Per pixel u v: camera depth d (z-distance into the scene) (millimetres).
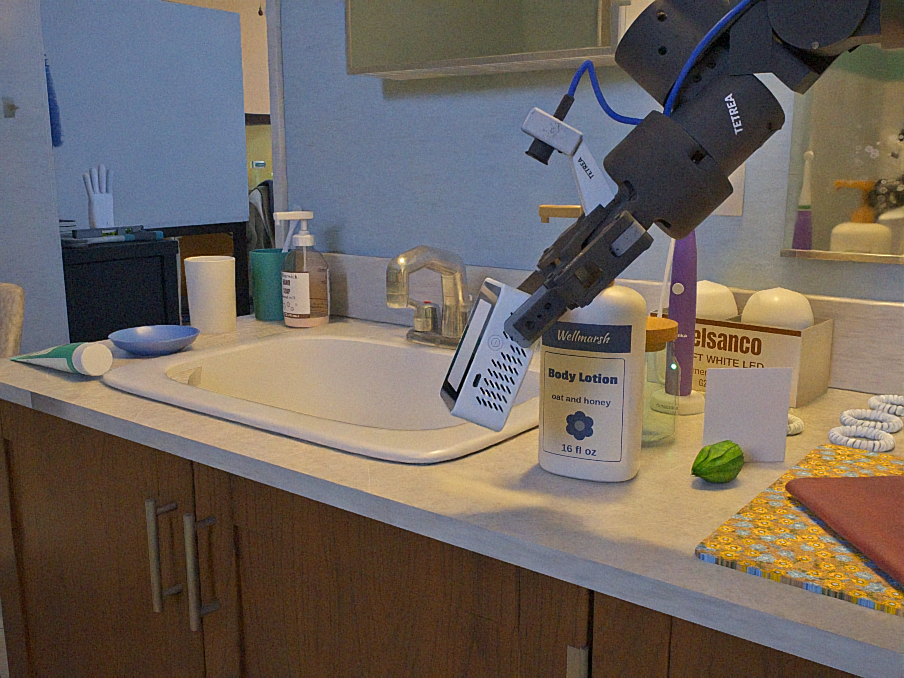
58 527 1056
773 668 531
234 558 843
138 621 979
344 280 1423
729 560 562
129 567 973
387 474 727
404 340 1195
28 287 2300
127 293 2656
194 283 1288
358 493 694
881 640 477
